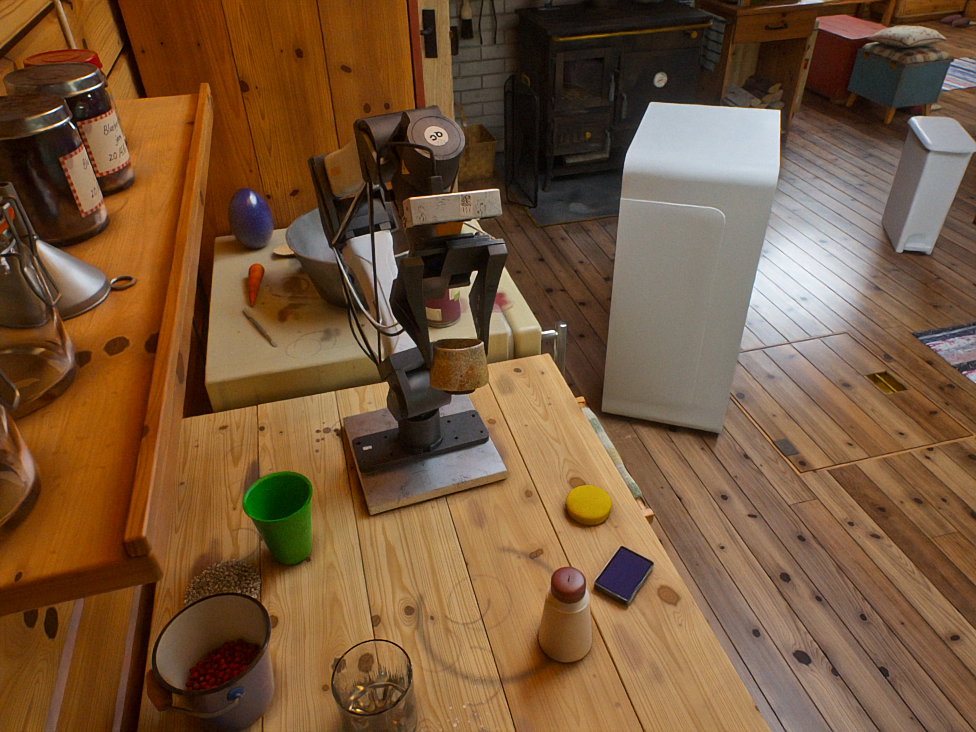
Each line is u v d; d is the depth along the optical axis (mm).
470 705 790
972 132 4415
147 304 511
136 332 483
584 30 3418
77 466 381
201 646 802
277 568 942
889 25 6661
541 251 3340
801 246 3315
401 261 695
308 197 1637
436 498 1034
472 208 687
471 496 1035
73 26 1087
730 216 1861
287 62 1470
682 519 2033
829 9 6818
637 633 855
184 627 778
